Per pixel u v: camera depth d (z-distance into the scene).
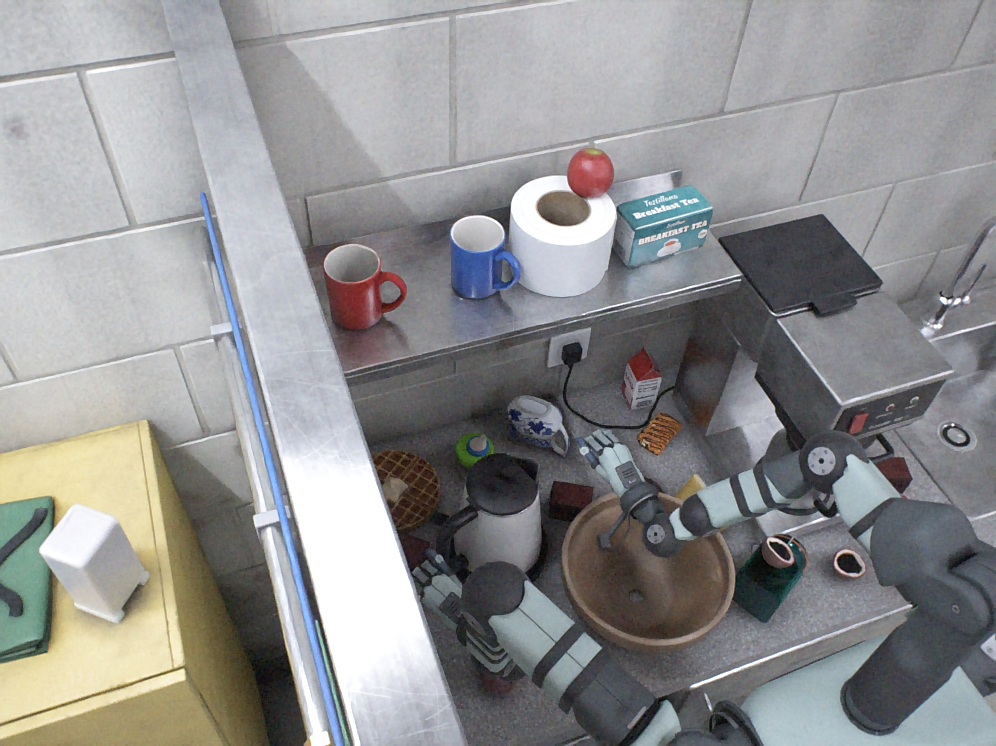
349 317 1.257
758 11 1.305
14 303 1.225
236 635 2.054
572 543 1.521
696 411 1.753
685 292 1.371
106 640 1.235
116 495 1.381
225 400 1.514
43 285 1.220
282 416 0.532
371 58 1.143
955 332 2.014
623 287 1.360
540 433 1.688
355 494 0.500
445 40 1.161
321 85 1.146
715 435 1.748
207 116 0.718
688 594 1.542
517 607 1.077
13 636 1.206
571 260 1.285
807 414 1.397
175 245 1.248
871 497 1.211
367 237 1.353
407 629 0.451
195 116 0.717
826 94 1.487
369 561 0.474
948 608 0.797
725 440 1.741
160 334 1.357
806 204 1.680
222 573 1.904
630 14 1.231
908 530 0.818
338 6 1.077
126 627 1.248
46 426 1.414
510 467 1.442
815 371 1.352
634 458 1.760
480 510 1.426
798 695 1.022
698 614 1.489
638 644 1.388
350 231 1.340
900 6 1.395
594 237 1.272
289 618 0.864
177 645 1.234
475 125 1.277
